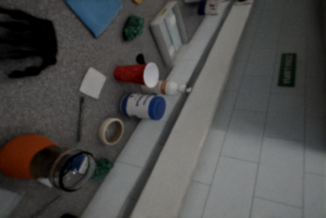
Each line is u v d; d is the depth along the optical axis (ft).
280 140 1.991
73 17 1.572
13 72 1.234
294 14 3.477
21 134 1.356
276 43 3.047
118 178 2.114
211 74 2.689
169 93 2.392
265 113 2.245
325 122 2.011
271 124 2.134
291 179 1.731
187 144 2.040
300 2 3.705
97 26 1.732
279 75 2.575
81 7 1.593
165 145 2.092
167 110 2.619
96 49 1.815
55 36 1.410
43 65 1.380
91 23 1.687
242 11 3.684
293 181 1.717
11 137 1.305
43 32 1.320
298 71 2.559
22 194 1.354
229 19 3.592
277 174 1.784
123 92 2.232
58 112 1.573
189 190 1.864
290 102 2.268
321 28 3.045
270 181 1.758
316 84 2.355
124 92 2.247
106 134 2.086
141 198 1.773
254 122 2.198
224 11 4.156
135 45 2.302
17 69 1.280
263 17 3.644
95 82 1.842
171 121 2.477
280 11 3.650
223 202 1.730
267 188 1.726
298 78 2.480
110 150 2.177
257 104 2.354
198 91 2.525
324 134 1.931
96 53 1.822
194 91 2.541
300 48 2.846
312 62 2.609
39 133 1.464
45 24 1.334
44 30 1.333
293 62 2.676
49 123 1.520
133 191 1.981
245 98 2.457
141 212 1.693
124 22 2.088
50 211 1.634
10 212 1.297
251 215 1.619
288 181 1.726
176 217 1.680
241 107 2.378
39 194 1.530
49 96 1.491
